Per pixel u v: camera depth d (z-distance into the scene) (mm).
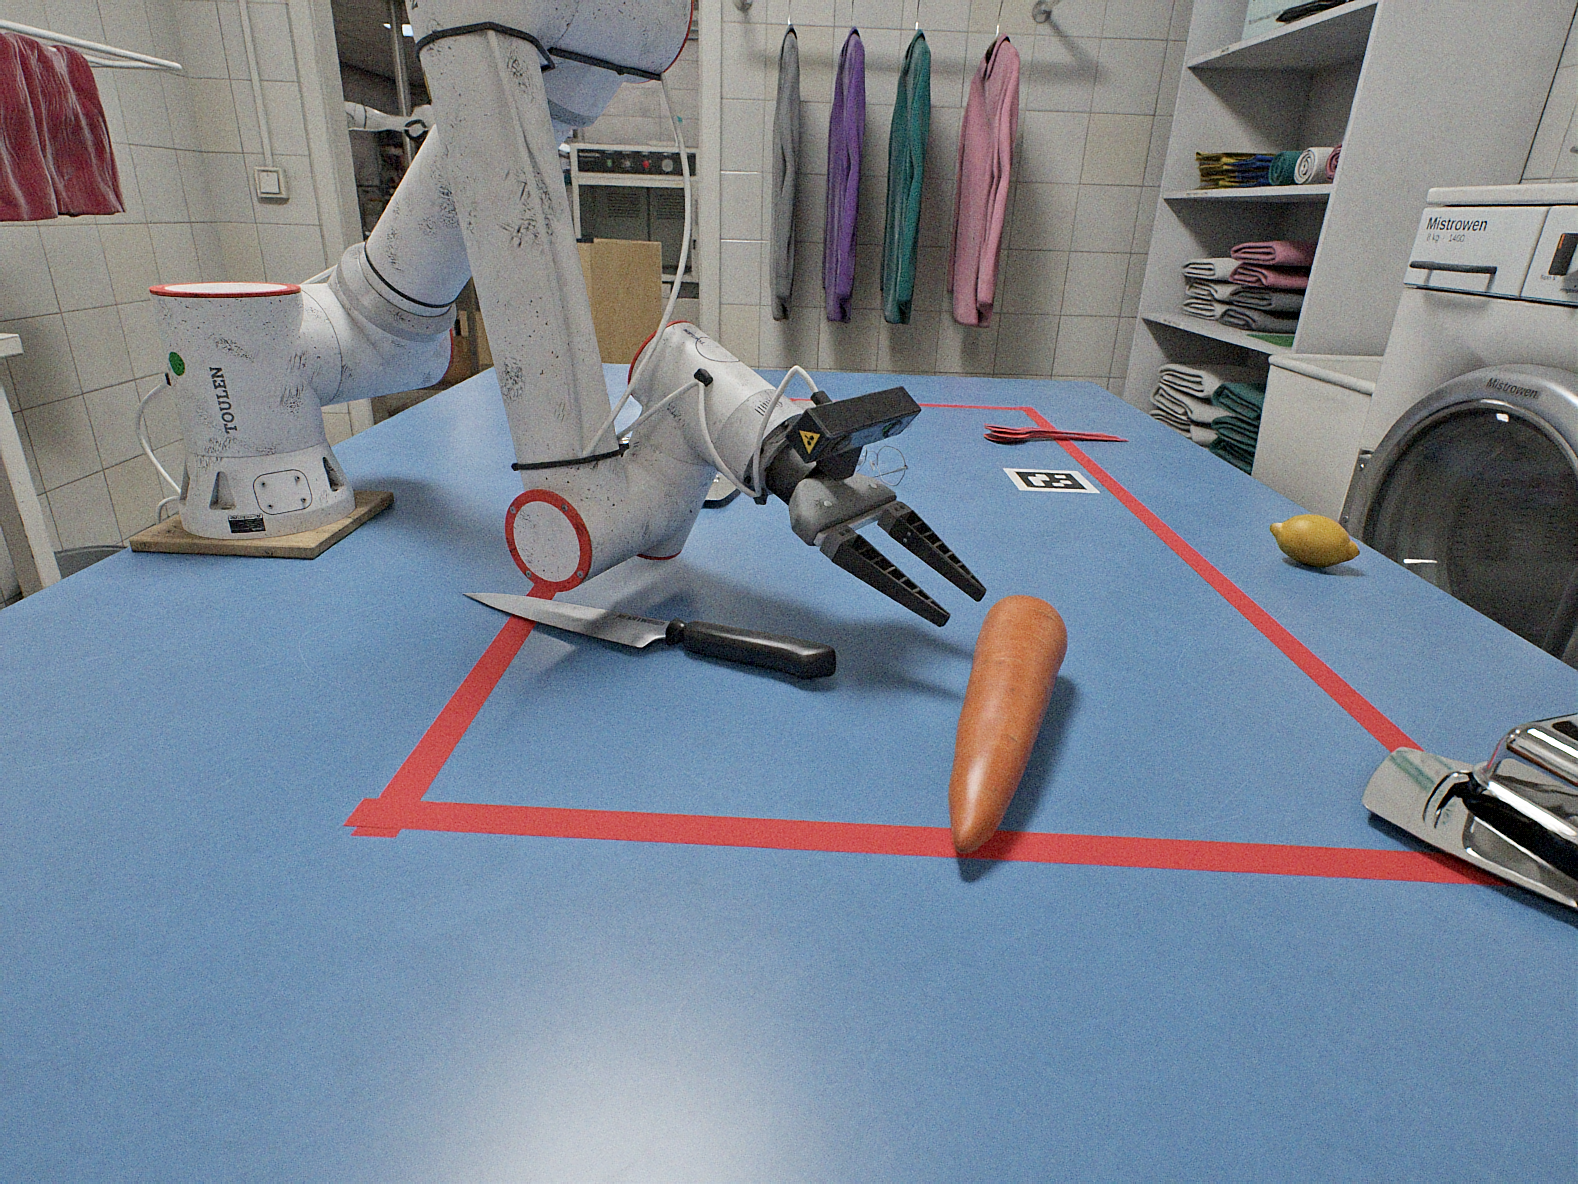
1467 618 754
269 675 597
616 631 658
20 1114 310
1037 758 536
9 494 1370
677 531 756
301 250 2808
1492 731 583
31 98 1564
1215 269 2481
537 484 641
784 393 1581
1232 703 606
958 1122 319
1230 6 2422
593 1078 330
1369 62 1719
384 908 405
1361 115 1754
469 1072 330
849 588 770
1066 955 393
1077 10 2598
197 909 401
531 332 605
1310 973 388
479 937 391
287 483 804
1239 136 2546
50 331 2132
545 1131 310
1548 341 1023
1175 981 382
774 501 992
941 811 485
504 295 599
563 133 747
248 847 440
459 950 384
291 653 627
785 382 629
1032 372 2999
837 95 2569
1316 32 1982
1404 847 470
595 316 5339
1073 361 2988
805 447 589
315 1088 322
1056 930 407
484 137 570
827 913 412
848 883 431
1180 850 461
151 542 787
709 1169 300
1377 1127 323
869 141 2720
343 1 7150
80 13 2201
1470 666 670
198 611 684
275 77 2623
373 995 361
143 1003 353
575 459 627
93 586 720
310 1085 323
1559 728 489
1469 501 1316
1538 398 984
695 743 539
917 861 447
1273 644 694
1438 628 733
